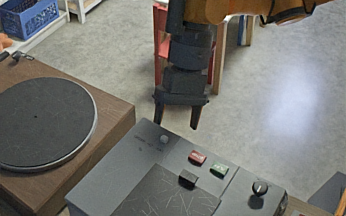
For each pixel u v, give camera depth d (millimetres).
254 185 596
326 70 2180
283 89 2128
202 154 683
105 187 671
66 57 2694
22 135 840
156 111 807
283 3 796
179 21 731
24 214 756
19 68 1059
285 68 2262
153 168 682
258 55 2401
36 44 2869
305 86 2111
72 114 869
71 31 2939
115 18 2992
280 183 1660
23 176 773
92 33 2877
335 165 1656
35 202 720
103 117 870
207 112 2099
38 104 911
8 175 780
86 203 651
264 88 2163
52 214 755
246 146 1870
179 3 722
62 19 3008
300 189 1608
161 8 1941
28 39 2772
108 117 868
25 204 720
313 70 2202
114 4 3160
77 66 2597
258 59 2371
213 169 654
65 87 944
